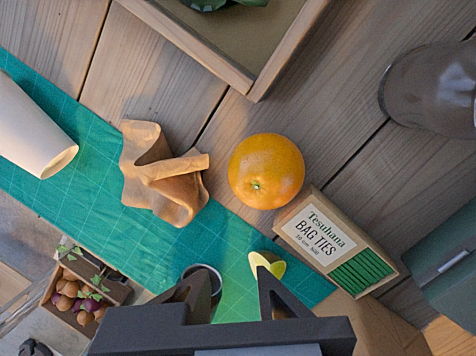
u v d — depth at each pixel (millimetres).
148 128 307
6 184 406
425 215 285
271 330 83
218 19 250
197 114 299
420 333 330
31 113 299
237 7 243
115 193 366
